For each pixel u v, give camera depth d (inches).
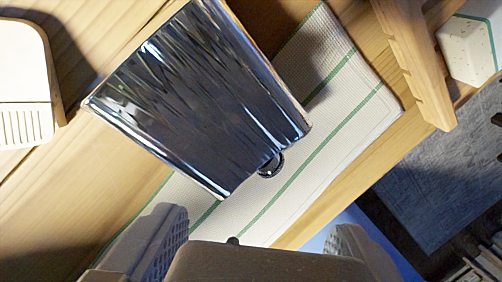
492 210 110.44
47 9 5.75
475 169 87.31
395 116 11.02
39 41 5.59
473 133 76.09
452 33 8.13
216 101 6.79
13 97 5.57
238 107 7.04
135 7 6.25
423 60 7.99
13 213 7.70
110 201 8.58
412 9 6.96
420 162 74.22
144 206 9.02
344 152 11.00
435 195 86.84
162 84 6.17
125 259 3.11
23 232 8.10
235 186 8.44
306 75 8.58
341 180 12.10
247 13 7.15
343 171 11.83
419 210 88.23
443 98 9.18
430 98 9.24
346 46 8.55
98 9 6.04
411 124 11.83
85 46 6.30
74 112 6.91
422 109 10.47
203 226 10.38
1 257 8.26
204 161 7.58
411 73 8.94
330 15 7.87
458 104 12.27
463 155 80.29
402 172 73.58
